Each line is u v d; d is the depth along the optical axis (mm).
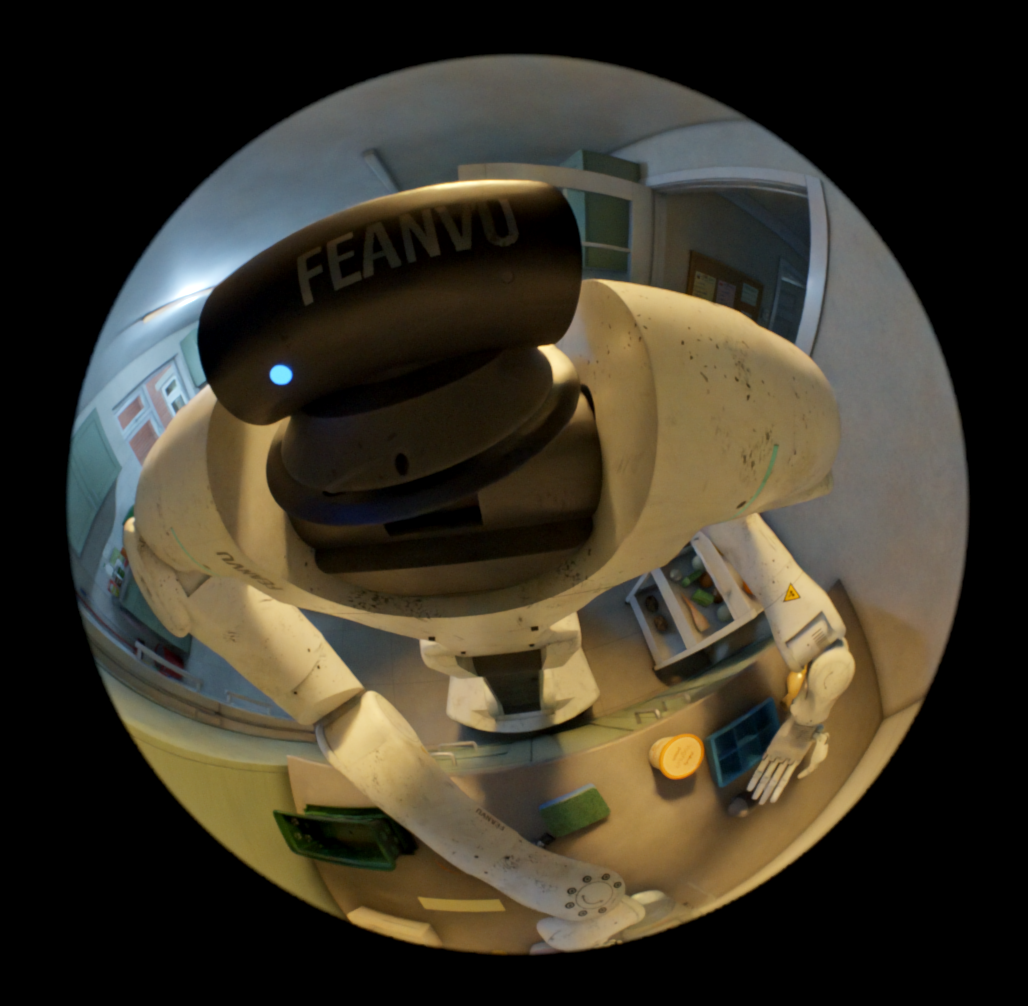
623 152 493
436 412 54
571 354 103
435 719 1007
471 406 57
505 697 571
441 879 118
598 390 84
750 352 53
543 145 567
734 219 674
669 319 53
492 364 61
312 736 794
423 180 917
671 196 660
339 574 95
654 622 1176
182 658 819
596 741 467
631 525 75
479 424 57
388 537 99
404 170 687
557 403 70
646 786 250
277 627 148
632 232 783
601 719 798
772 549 261
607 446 85
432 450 54
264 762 196
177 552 58
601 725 668
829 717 184
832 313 250
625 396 67
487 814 153
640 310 53
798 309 1273
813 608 188
